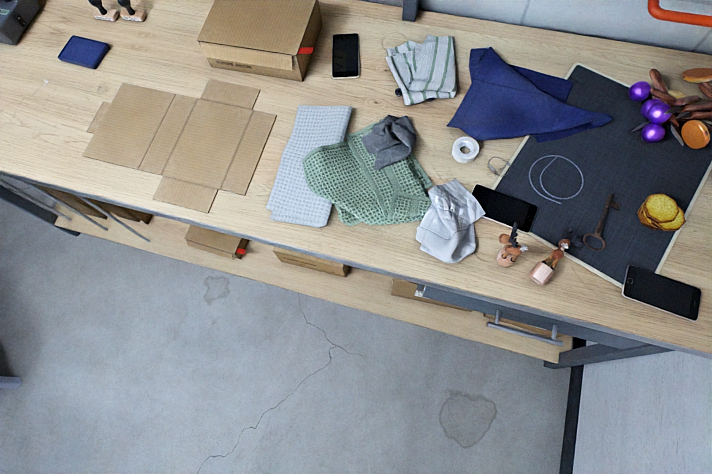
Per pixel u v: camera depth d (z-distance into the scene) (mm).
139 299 1844
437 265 878
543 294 843
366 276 1643
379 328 1730
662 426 1034
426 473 1543
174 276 1868
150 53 1128
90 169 1017
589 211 890
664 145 929
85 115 1073
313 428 1620
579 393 1507
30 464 1646
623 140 940
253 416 1650
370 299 1612
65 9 1206
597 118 922
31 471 1638
